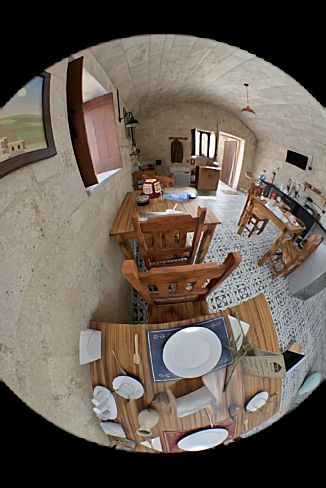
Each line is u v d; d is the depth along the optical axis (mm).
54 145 138
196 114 1469
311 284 424
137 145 2178
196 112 1416
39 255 179
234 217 2052
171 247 729
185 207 858
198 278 384
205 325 304
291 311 597
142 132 1894
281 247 913
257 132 1333
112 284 669
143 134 1946
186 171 2822
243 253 1395
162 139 2116
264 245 1458
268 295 887
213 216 759
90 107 303
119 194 994
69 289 285
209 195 2856
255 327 249
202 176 2767
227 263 346
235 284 1095
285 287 867
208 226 768
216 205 2415
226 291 1056
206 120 1590
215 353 213
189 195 968
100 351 231
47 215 213
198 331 280
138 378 171
